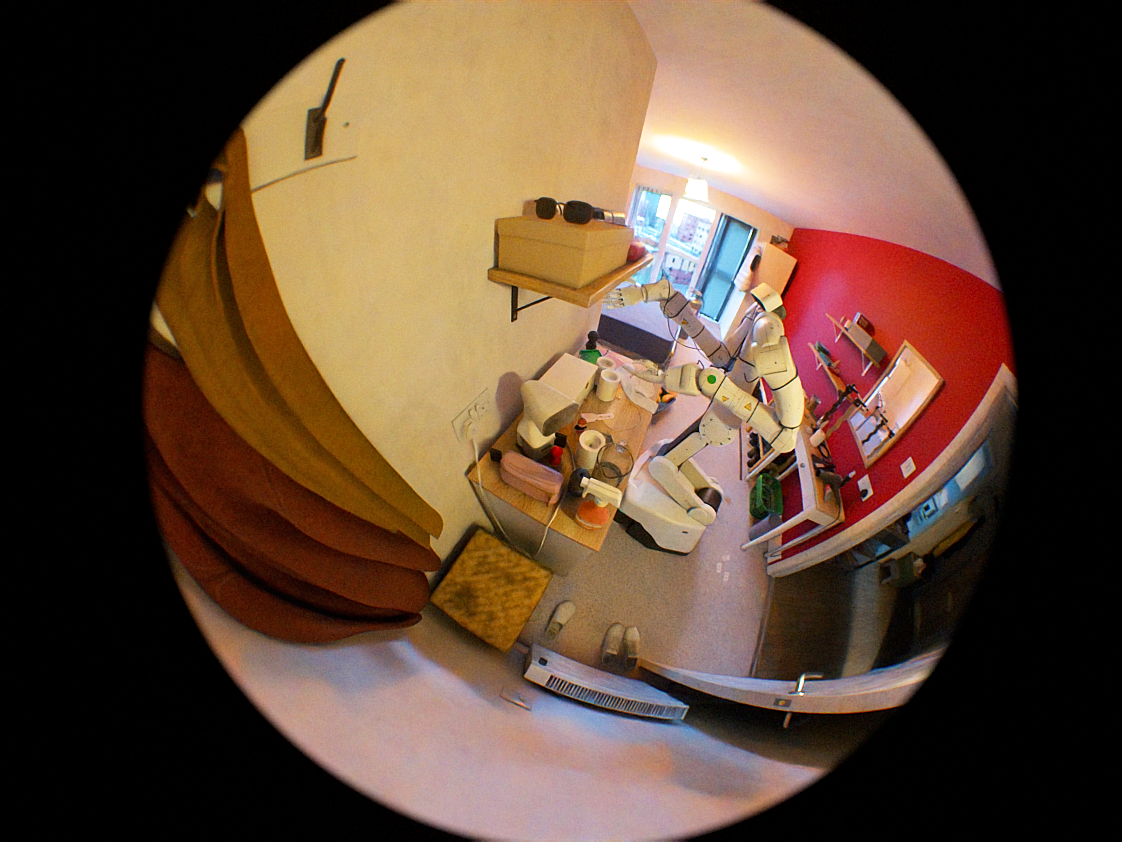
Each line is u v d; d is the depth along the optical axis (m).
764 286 0.598
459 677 0.306
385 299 0.274
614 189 0.761
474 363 0.560
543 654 0.661
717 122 0.734
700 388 0.783
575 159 0.468
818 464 1.035
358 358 0.270
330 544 0.190
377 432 0.352
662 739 0.228
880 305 0.796
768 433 0.609
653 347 2.277
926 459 0.332
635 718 0.372
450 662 0.355
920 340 0.428
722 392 0.680
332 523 0.199
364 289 0.233
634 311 2.479
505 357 0.681
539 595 0.715
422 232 0.271
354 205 0.151
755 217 2.693
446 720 0.136
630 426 0.931
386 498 0.309
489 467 0.723
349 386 0.269
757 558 1.354
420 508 0.417
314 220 0.114
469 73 0.113
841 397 0.997
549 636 0.949
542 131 0.319
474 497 0.842
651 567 1.305
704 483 1.269
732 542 1.447
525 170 0.367
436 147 0.190
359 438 0.252
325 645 0.109
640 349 2.350
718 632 0.990
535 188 0.427
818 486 0.954
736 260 3.379
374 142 0.112
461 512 0.781
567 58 0.176
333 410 0.199
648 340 2.258
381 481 0.297
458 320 0.448
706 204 2.988
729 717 0.344
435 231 0.291
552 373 0.895
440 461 0.573
